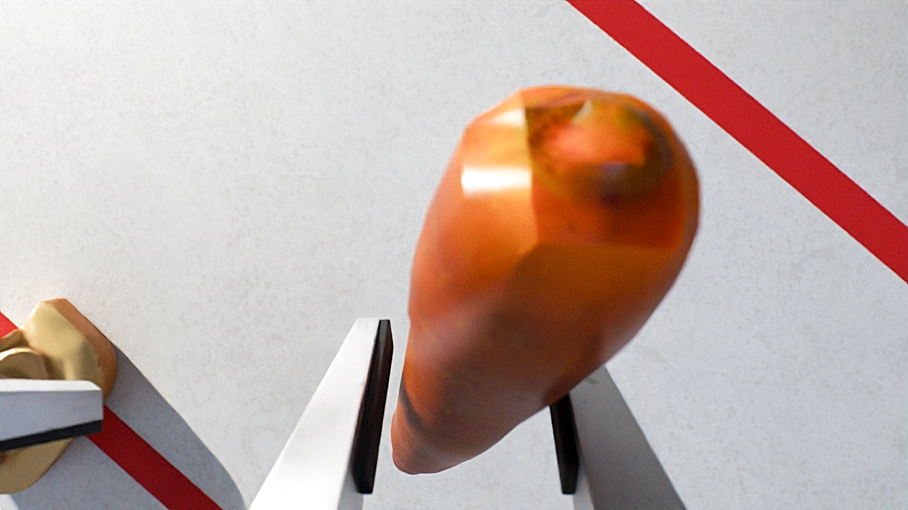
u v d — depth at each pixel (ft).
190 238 1.161
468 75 1.110
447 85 1.114
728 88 1.084
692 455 1.129
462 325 0.191
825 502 1.120
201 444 1.185
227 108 1.141
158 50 1.142
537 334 0.174
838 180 1.082
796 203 1.090
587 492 0.248
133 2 1.139
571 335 0.174
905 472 1.108
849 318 1.097
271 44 1.128
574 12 1.092
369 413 0.298
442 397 0.260
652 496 0.239
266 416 1.174
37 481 1.212
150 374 1.183
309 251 1.148
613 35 1.090
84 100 1.156
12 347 1.049
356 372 0.315
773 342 1.108
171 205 1.159
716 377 1.118
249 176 1.146
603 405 0.284
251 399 1.173
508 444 1.149
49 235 1.177
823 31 1.068
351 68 1.122
